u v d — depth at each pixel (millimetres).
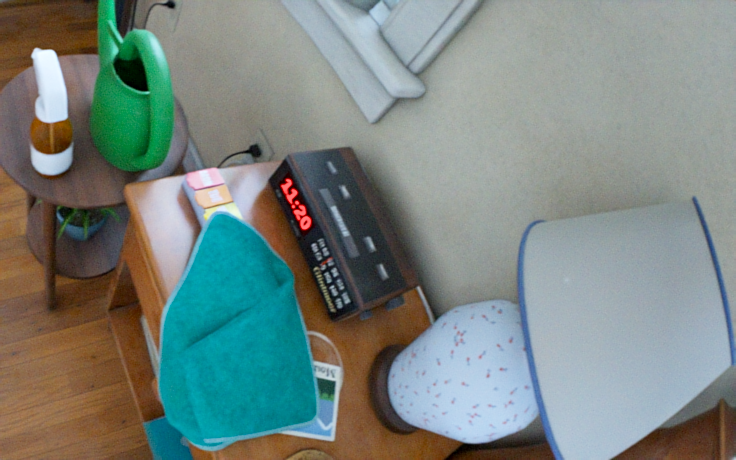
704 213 114
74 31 1416
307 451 412
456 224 469
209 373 409
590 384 161
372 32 460
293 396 430
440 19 365
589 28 192
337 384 450
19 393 960
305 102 693
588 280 172
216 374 411
